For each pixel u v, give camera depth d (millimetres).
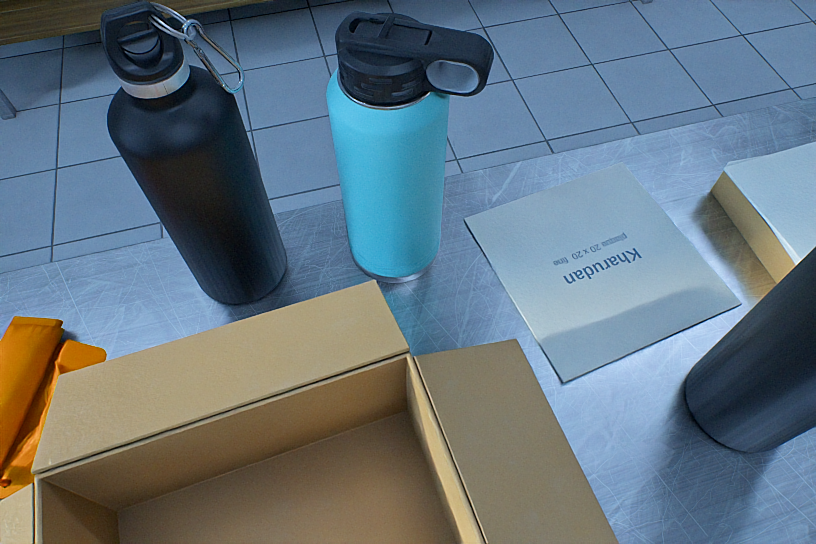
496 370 424
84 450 370
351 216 512
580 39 2135
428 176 459
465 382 409
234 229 475
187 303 567
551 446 400
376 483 470
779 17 2204
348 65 384
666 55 2087
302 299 570
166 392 405
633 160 666
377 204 472
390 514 458
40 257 1629
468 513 353
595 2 2255
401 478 472
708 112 1933
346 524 454
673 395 517
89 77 2027
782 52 2096
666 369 531
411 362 406
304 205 1727
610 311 558
